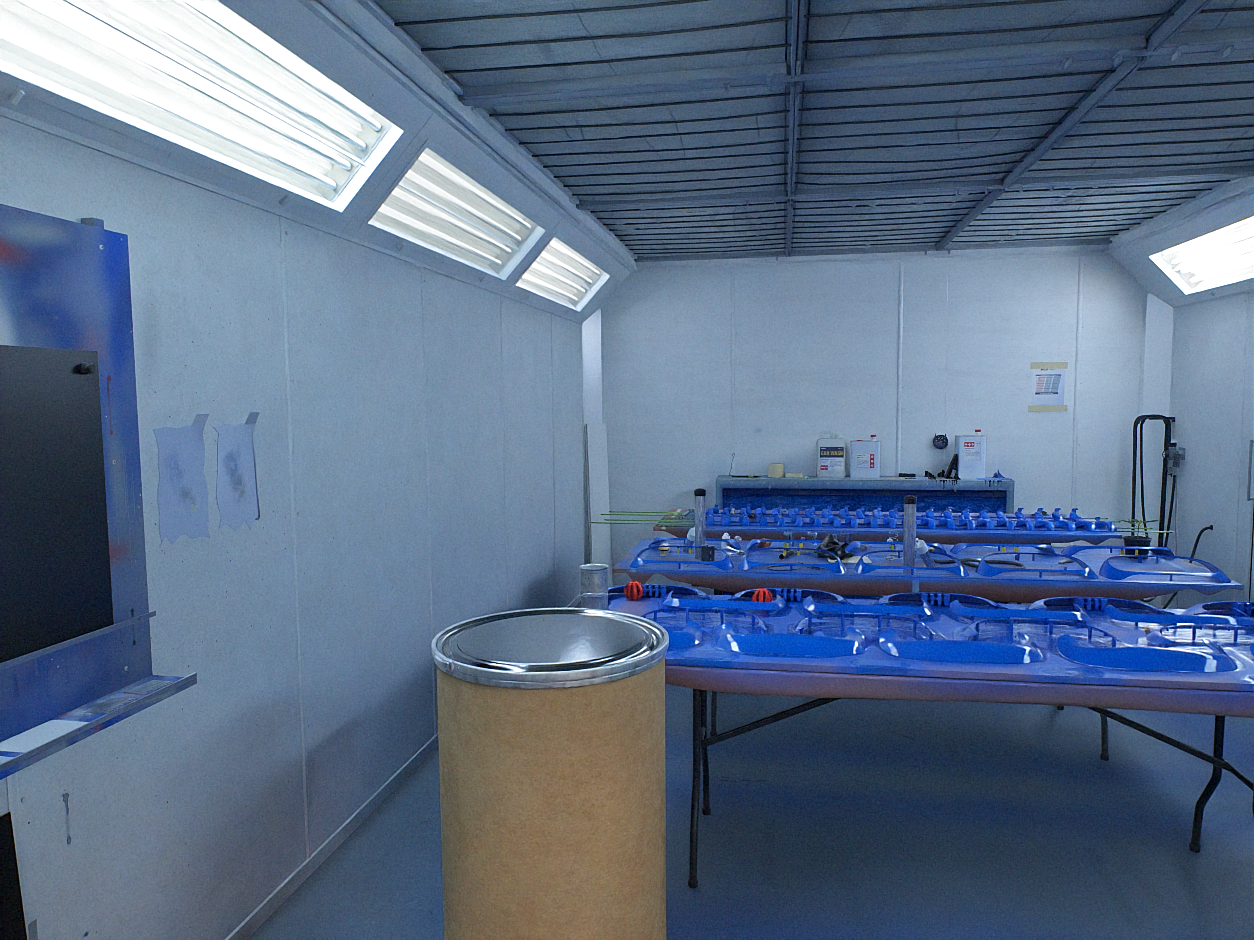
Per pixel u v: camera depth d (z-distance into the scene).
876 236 5.426
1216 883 2.620
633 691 1.943
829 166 3.786
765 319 6.292
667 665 2.478
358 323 3.037
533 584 5.198
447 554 3.857
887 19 2.299
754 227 5.138
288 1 1.993
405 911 2.523
